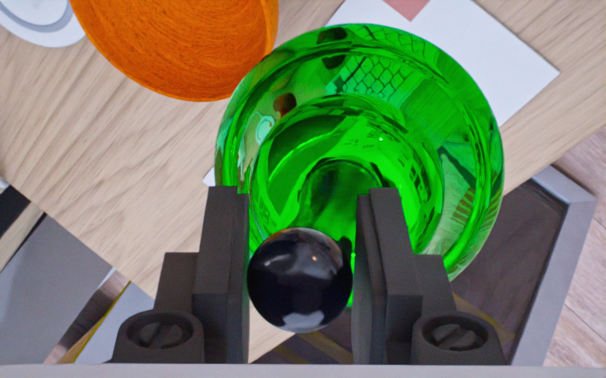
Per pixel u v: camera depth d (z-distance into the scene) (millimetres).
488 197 272
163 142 673
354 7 533
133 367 111
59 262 1845
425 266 174
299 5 549
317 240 160
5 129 734
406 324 152
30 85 688
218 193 179
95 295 2298
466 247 274
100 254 794
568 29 491
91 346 1076
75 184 745
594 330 1721
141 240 759
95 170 723
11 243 1371
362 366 112
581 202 1485
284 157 241
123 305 1115
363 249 170
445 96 264
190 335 147
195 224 719
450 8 509
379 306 152
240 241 166
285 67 269
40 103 697
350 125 238
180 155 675
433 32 524
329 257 159
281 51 275
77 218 774
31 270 1809
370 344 155
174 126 657
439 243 259
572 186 1495
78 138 706
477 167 267
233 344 154
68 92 677
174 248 749
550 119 533
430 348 142
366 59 262
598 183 1503
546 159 553
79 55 647
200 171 678
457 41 521
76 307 1827
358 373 111
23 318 1764
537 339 1320
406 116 242
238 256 161
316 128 239
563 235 1435
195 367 111
